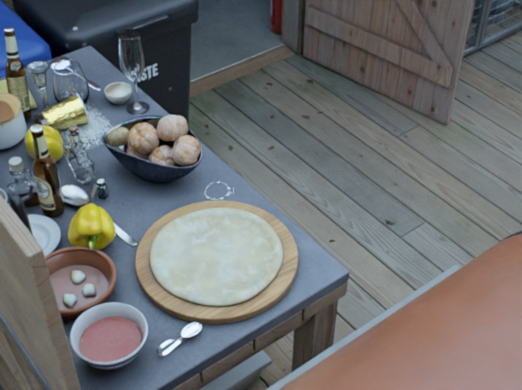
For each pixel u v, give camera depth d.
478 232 2.917
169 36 2.516
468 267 1.243
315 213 2.985
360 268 2.774
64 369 1.167
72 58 2.125
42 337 1.170
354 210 3.000
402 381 0.975
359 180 3.133
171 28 2.477
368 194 3.070
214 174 1.764
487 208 3.016
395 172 3.173
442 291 1.177
